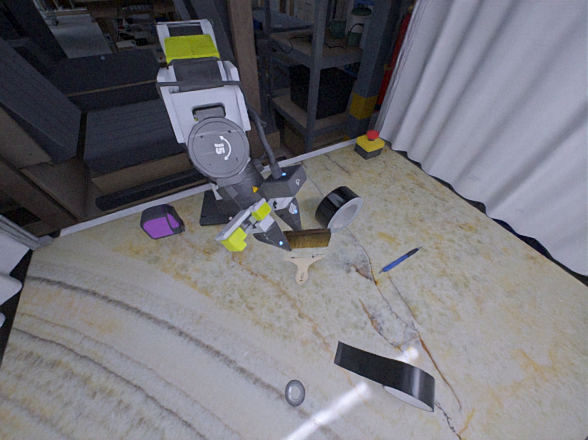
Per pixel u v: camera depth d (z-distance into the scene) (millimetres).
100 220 598
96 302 454
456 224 583
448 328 421
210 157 205
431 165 697
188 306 449
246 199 292
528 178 501
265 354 394
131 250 534
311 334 415
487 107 535
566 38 400
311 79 1127
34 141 842
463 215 603
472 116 563
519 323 427
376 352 396
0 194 1123
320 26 955
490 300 455
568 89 416
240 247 268
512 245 541
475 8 500
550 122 456
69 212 1065
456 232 566
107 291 469
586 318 432
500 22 467
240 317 435
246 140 211
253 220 294
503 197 560
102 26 2574
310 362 387
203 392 360
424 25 595
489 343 405
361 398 355
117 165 1086
